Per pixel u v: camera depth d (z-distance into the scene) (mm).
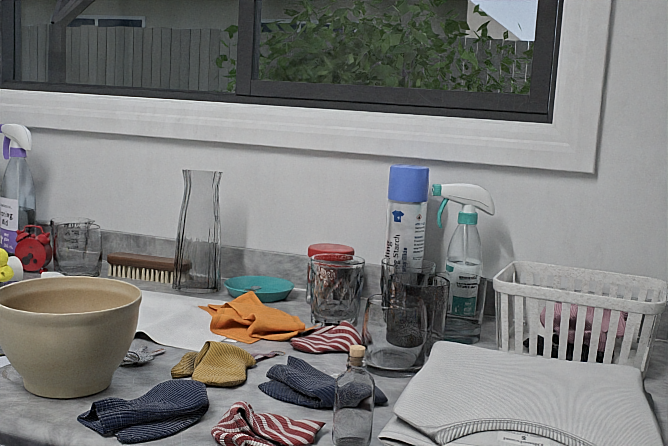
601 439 731
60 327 814
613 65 1214
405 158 1342
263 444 754
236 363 974
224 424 805
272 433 783
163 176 1503
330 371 1001
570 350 1101
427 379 836
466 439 722
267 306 1290
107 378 890
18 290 920
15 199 1626
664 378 1045
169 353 1033
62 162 1576
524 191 1283
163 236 1519
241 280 1392
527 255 1294
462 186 1214
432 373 857
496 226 1305
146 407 795
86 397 870
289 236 1431
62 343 818
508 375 910
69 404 848
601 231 1251
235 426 796
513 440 732
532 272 1211
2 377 913
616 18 1204
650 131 1208
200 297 1321
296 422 822
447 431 731
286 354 1057
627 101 1214
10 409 825
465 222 1221
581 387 875
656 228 1223
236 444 765
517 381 892
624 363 1022
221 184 1464
